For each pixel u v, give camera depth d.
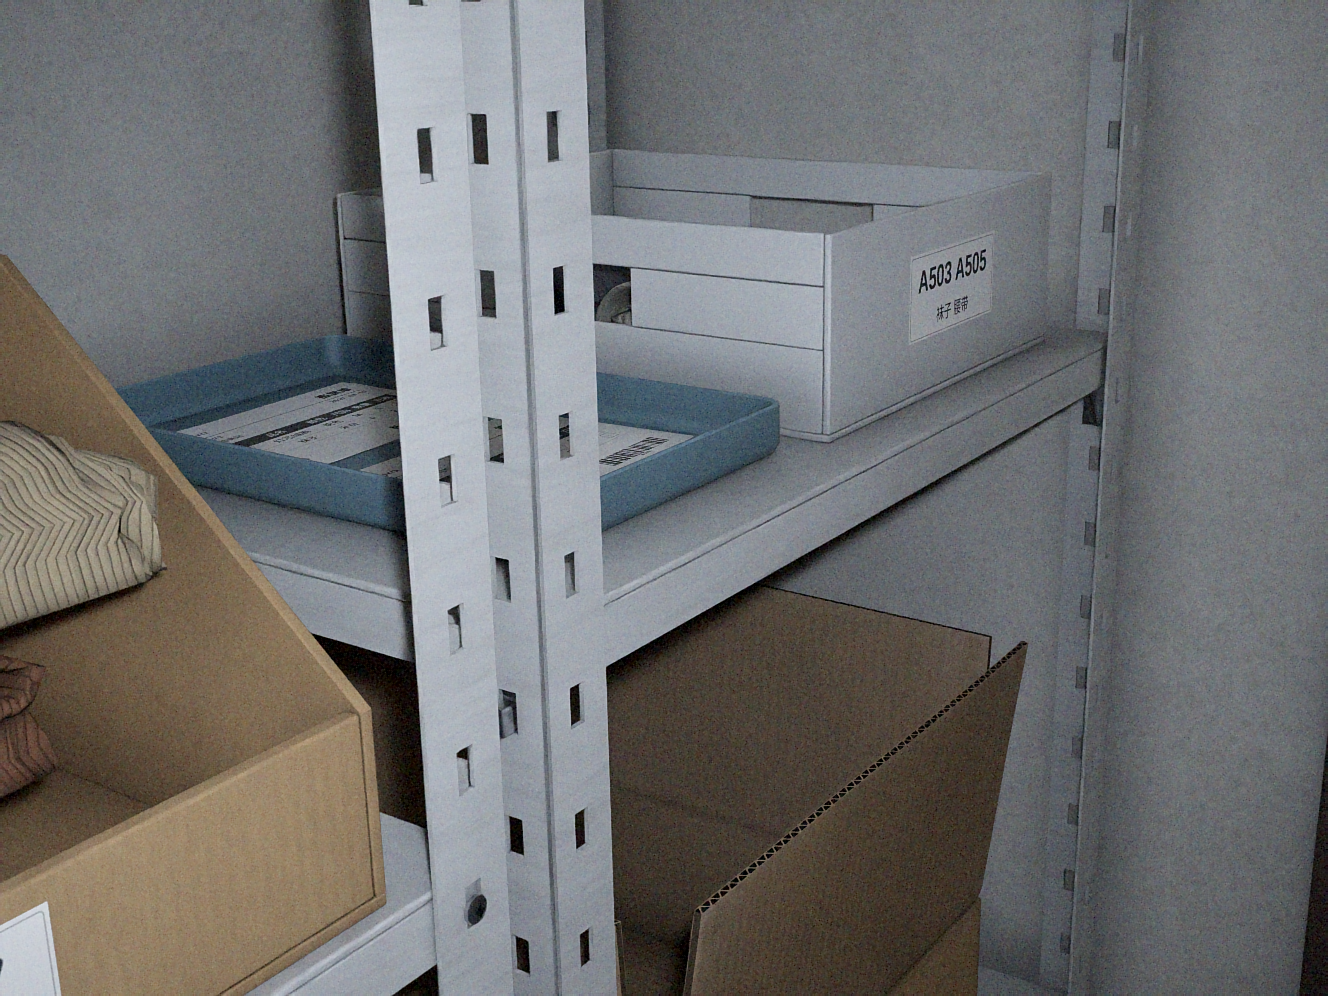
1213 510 1.030
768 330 0.798
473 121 1.164
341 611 0.641
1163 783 1.098
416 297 0.496
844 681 1.088
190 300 0.987
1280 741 1.044
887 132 1.092
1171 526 1.049
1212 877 1.095
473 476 0.530
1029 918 1.186
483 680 0.551
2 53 0.863
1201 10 0.958
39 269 0.901
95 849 0.443
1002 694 0.974
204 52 0.967
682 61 1.168
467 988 0.570
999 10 1.027
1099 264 1.014
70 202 0.910
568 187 0.546
